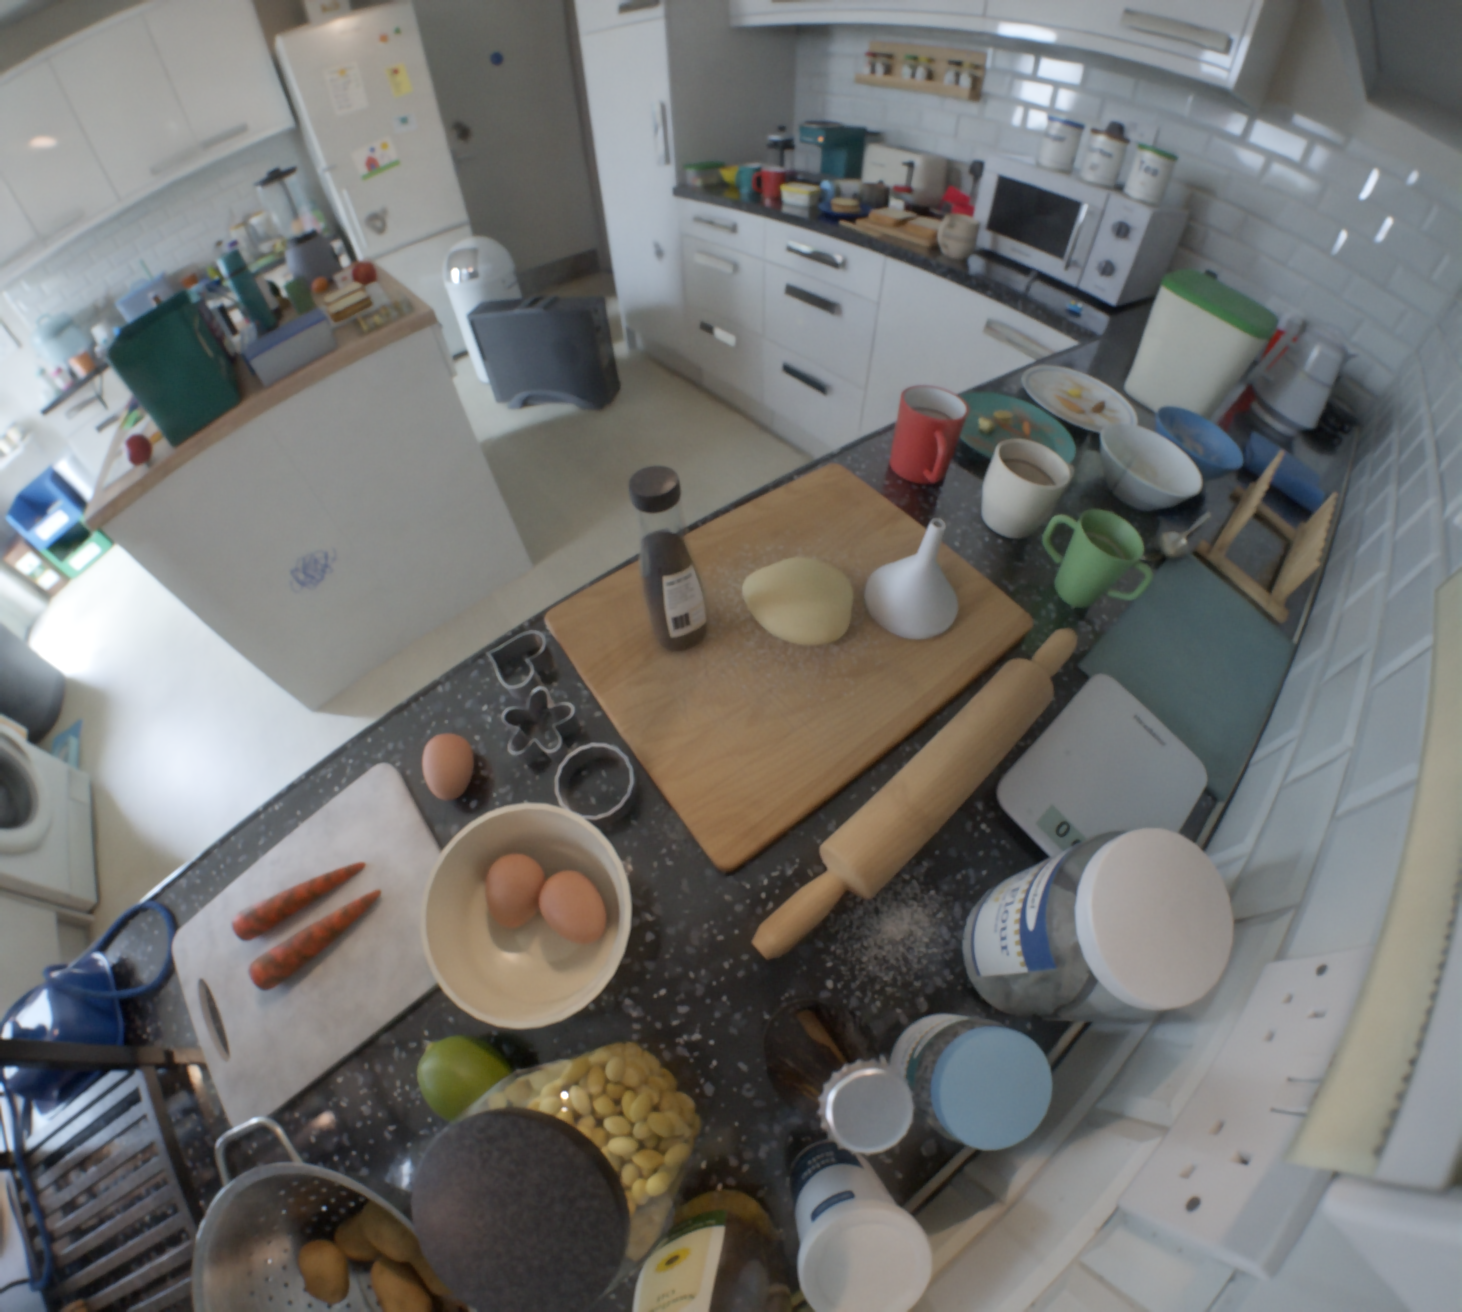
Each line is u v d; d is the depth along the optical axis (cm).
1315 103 51.1
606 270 327.6
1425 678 22.4
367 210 174.7
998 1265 17.7
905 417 55.7
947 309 116.5
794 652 47.5
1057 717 44.3
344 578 129.7
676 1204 28.1
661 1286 17.6
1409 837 10.6
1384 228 56.9
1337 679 35.1
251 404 84.3
